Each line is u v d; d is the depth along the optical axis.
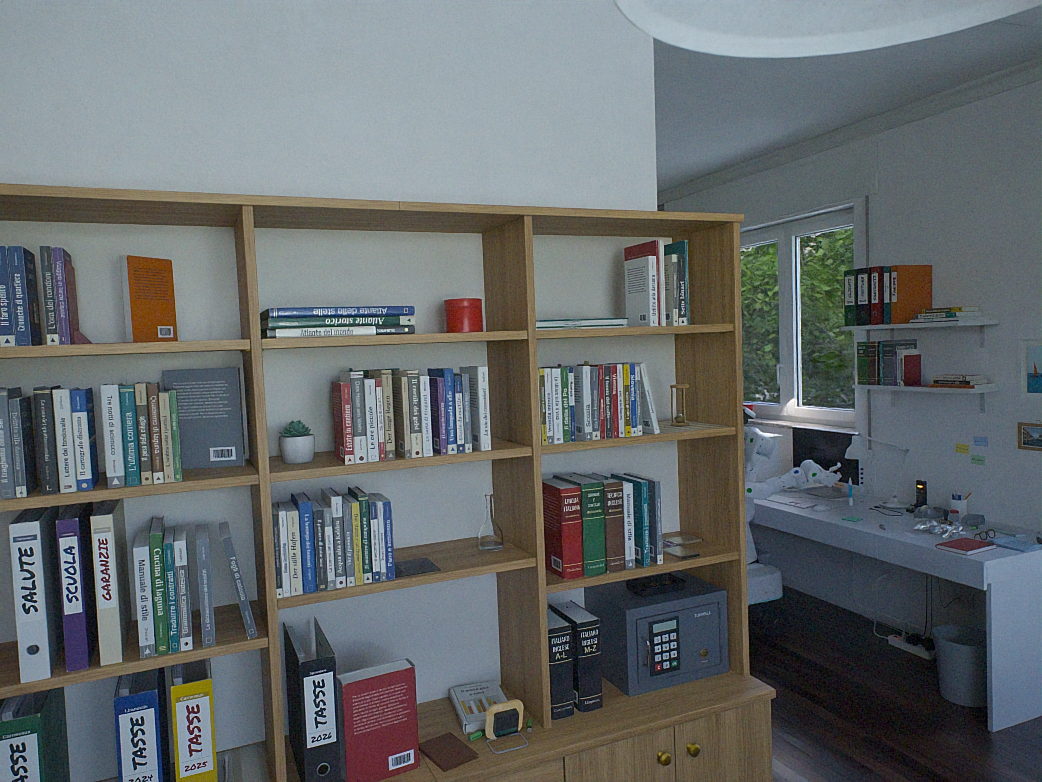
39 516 1.729
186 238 1.878
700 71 3.532
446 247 2.145
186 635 1.661
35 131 1.765
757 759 2.173
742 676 2.263
